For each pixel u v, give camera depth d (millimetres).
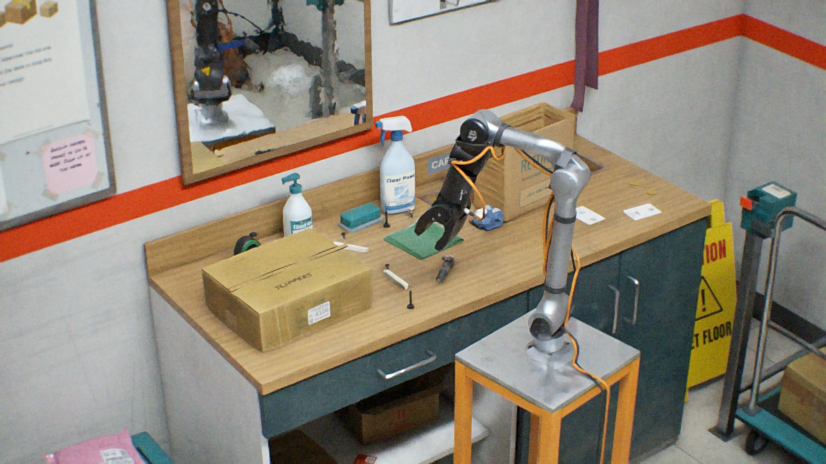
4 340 3073
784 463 3916
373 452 3492
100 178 3025
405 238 3390
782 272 4454
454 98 3630
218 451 3211
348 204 3533
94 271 3155
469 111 3684
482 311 3184
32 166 2901
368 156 3532
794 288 4427
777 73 4197
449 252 3338
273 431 2931
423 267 3274
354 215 3431
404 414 3537
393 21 3366
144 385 3391
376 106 3477
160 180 3165
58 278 3099
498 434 3543
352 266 3065
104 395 3325
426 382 3609
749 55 4277
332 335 3010
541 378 2895
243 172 3305
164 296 3189
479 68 3640
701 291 4129
